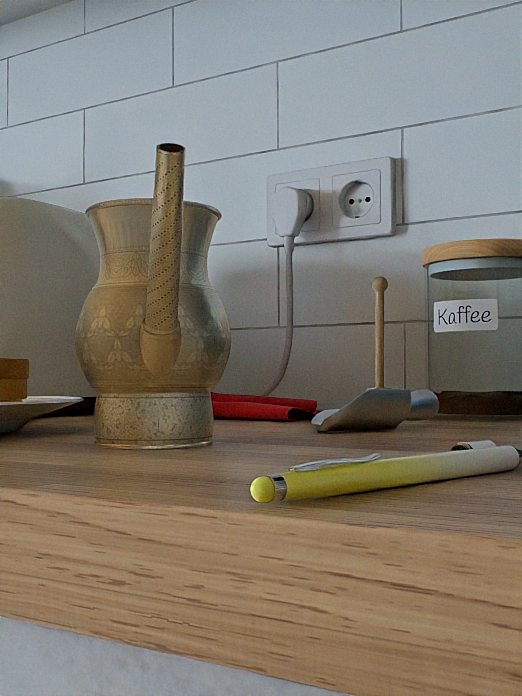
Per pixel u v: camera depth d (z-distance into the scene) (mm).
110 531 235
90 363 405
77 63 1109
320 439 459
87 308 410
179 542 222
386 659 189
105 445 407
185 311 399
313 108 911
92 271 778
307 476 229
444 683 182
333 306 891
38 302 713
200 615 218
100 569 237
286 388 920
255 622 208
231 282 964
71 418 709
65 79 1120
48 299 722
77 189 1102
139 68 1049
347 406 506
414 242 843
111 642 287
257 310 943
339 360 885
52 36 1136
